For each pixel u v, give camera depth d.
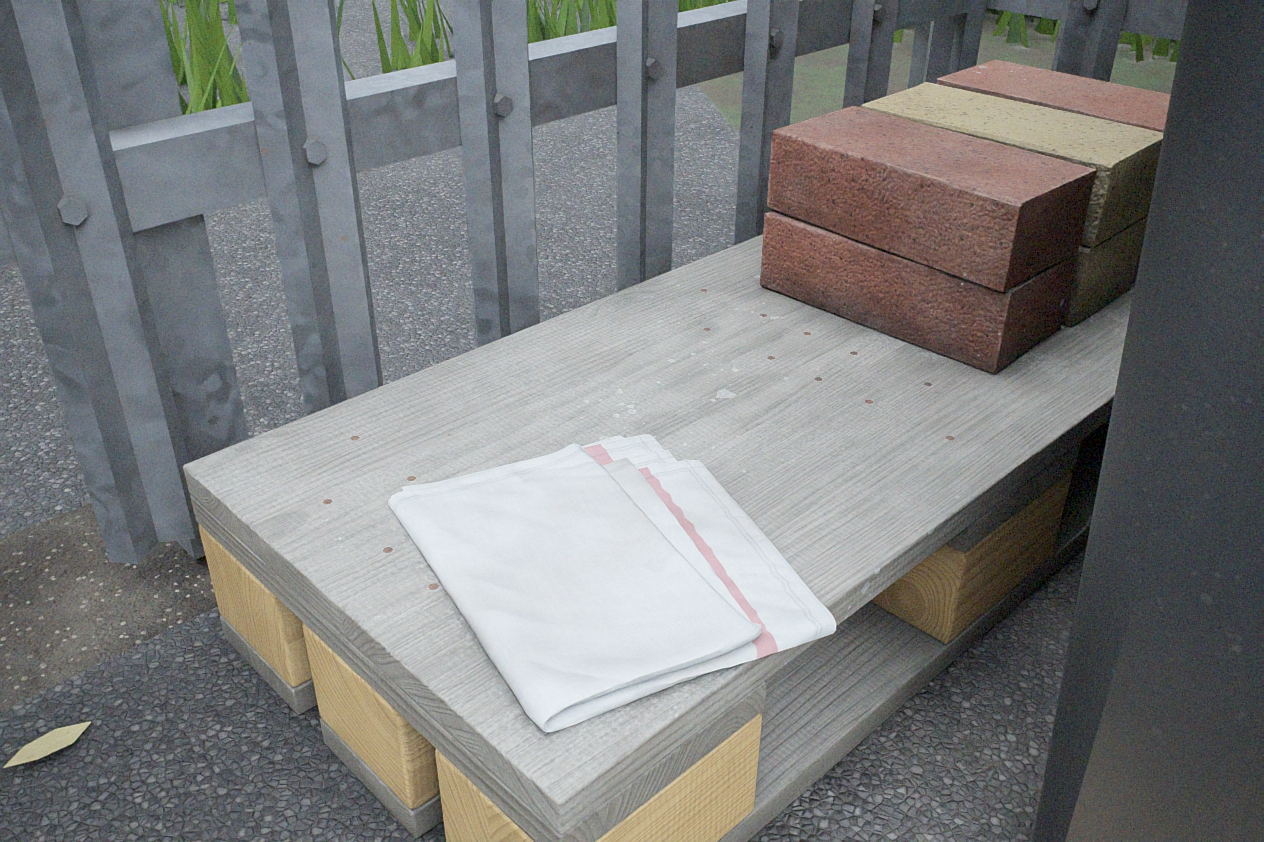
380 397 0.773
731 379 0.796
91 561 0.860
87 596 0.825
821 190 0.850
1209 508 0.427
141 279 0.690
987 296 0.781
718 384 0.790
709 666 0.543
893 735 0.705
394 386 0.786
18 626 0.797
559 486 0.667
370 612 0.585
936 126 0.884
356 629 0.583
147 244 0.732
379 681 0.586
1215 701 0.461
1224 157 0.372
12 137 0.600
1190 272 0.396
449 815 0.582
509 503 0.652
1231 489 0.417
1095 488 0.897
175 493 0.754
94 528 0.895
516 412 0.757
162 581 0.840
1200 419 0.414
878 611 0.770
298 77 0.712
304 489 0.679
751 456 0.712
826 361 0.820
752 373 0.804
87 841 0.636
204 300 0.775
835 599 0.595
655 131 0.948
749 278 0.944
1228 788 0.474
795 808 0.657
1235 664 0.447
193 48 1.493
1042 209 0.757
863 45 1.097
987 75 1.005
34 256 0.636
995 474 0.695
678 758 0.540
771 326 0.867
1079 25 1.168
